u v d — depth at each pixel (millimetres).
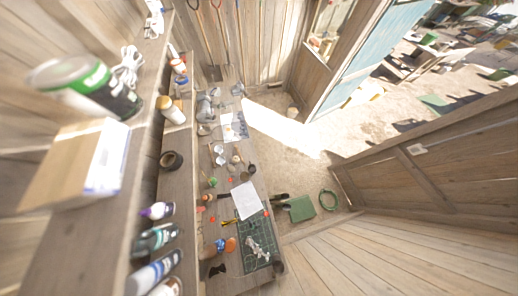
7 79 278
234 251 849
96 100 302
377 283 580
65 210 265
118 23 656
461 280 473
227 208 979
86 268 220
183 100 870
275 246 864
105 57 515
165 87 1009
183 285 426
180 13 1341
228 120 1403
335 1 3859
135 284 292
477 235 646
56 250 231
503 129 578
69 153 259
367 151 1272
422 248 690
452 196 794
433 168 857
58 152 259
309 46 1826
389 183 1181
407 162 978
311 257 955
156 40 658
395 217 1132
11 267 232
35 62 329
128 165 318
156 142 752
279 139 2295
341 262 799
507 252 511
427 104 2851
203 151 1215
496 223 619
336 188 1886
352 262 767
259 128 2406
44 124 322
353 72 1532
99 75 292
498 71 3293
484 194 671
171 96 889
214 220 931
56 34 386
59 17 390
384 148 1101
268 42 1875
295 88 2526
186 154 672
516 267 449
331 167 1925
